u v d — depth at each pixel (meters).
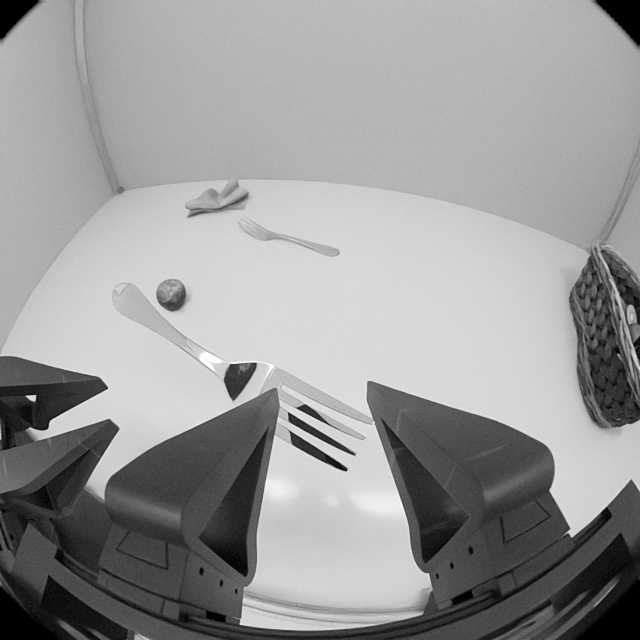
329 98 0.423
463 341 0.337
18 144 0.217
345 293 0.387
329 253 0.433
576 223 0.457
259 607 0.137
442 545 0.052
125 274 0.421
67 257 0.476
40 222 0.393
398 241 0.458
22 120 0.188
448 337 0.342
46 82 0.186
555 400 0.271
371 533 0.204
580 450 0.215
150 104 0.434
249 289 0.392
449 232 0.482
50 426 0.238
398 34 0.277
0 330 0.299
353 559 0.187
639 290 0.253
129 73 0.344
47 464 0.053
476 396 0.289
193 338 0.342
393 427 0.079
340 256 0.433
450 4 0.181
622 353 0.178
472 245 0.462
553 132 0.316
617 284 0.312
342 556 0.189
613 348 0.203
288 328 0.352
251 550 0.057
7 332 0.325
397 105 0.408
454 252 0.446
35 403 0.090
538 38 0.151
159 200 0.583
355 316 0.363
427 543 0.053
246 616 0.134
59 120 0.314
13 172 0.242
